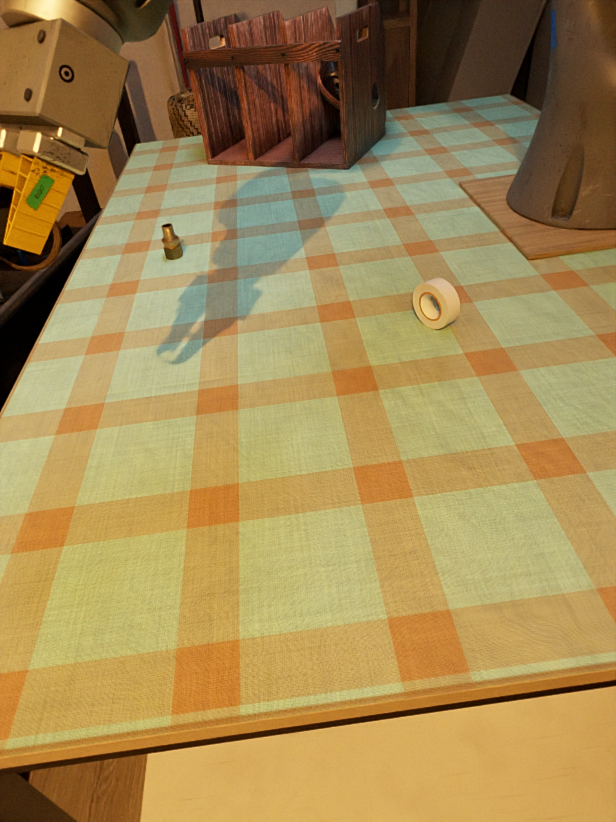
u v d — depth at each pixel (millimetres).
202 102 1187
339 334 676
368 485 488
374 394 582
